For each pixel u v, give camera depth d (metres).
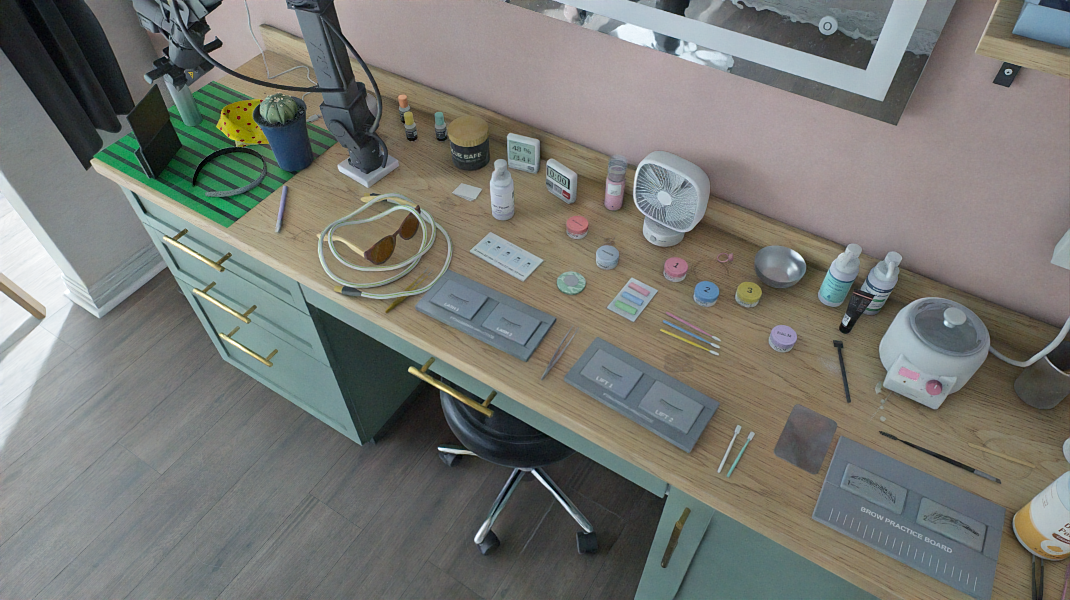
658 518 1.784
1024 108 0.906
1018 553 0.922
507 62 1.332
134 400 2.015
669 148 1.259
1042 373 1.020
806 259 1.237
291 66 1.653
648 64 1.167
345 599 1.665
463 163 1.398
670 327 1.160
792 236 1.220
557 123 1.366
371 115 1.355
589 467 1.874
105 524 1.784
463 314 1.162
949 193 1.034
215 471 1.874
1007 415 1.052
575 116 1.329
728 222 1.277
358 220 1.292
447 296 1.186
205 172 1.413
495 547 1.717
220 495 1.831
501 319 1.154
